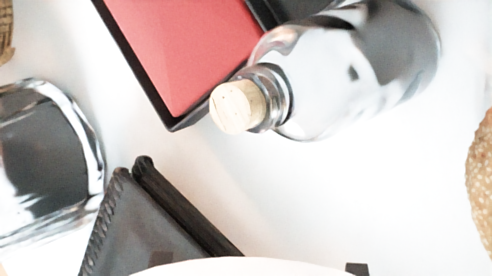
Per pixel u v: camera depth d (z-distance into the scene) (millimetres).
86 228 503
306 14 388
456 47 357
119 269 446
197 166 447
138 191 425
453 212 375
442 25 358
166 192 434
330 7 374
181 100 424
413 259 391
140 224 427
